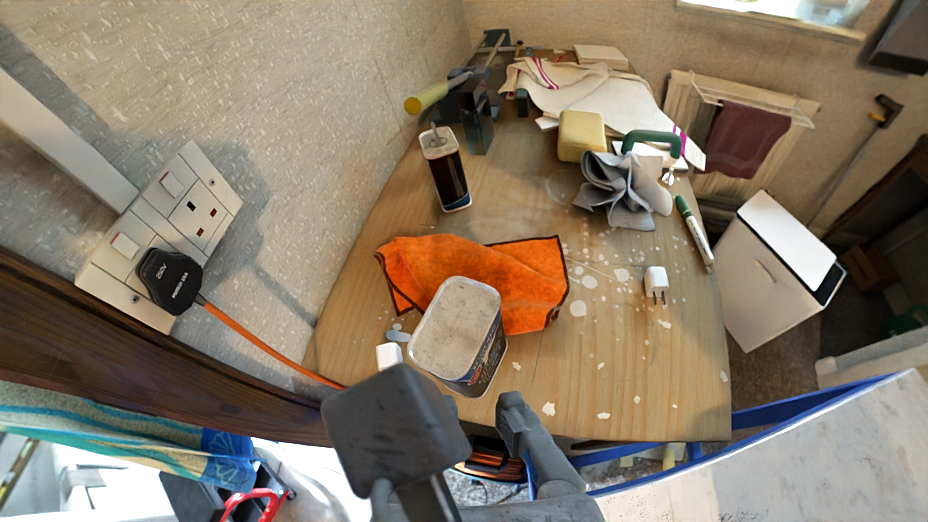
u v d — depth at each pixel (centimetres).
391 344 33.2
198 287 18.2
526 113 57.3
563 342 32.6
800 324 82.5
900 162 52.1
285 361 29.1
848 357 57.3
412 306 38.2
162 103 15.5
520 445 15.2
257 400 28.0
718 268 89.6
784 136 68.9
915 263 58.7
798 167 78.2
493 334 22.8
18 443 67.7
